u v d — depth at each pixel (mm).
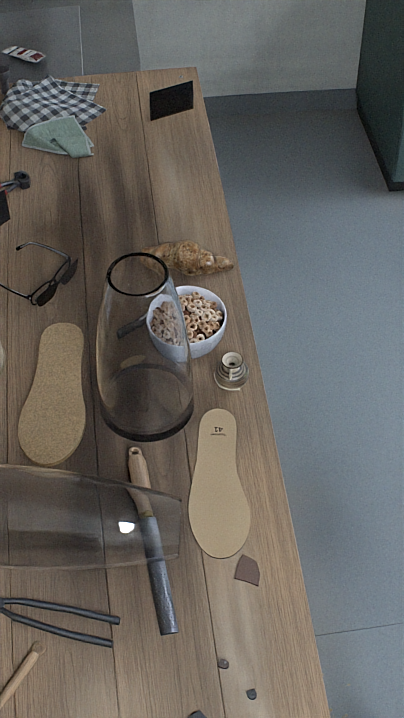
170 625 1348
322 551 2433
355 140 3461
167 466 1525
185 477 1512
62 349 1662
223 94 3476
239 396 1610
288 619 1361
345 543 2446
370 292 2989
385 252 3100
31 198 1918
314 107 3560
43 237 1847
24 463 1527
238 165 3367
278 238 3137
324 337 2875
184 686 1297
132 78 2177
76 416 1574
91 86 2155
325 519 2491
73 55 2325
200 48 3312
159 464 1527
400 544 2442
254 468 1522
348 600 2346
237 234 3148
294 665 1316
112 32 2412
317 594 2357
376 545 2442
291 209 3224
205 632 1349
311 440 2646
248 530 1450
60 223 1871
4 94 2140
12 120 2043
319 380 2775
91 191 1929
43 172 1968
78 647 1333
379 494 2537
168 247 1772
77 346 1666
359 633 2289
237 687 1296
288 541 1441
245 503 1479
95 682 1300
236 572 1405
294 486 2555
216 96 3476
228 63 3374
